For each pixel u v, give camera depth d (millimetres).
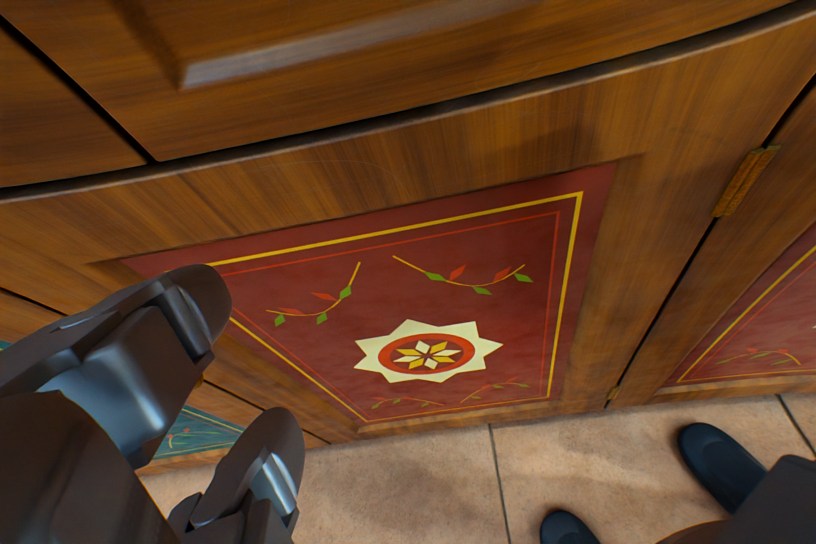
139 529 61
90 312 111
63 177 211
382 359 455
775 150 233
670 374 572
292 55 171
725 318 433
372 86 182
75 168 207
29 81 174
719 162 239
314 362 445
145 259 278
